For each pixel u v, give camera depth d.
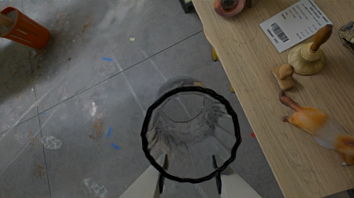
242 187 0.128
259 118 0.524
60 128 1.888
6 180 1.955
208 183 1.419
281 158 0.492
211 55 1.598
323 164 0.466
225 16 0.591
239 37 0.582
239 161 1.389
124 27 1.902
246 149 1.391
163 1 1.831
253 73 0.551
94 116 1.803
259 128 0.520
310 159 0.475
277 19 0.558
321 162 0.468
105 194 1.628
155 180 0.136
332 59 0.502
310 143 0.481
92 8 2.069
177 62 1.671
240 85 0.555
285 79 0.509
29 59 2.192
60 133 1.877
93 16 2.043
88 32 2.021
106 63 1.881
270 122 0.515
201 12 0.633
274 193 1.294
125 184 1.595
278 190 1.290
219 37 0.600
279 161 0.492
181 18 1.742
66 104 1.922
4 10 1.934
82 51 1.995
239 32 0.585
